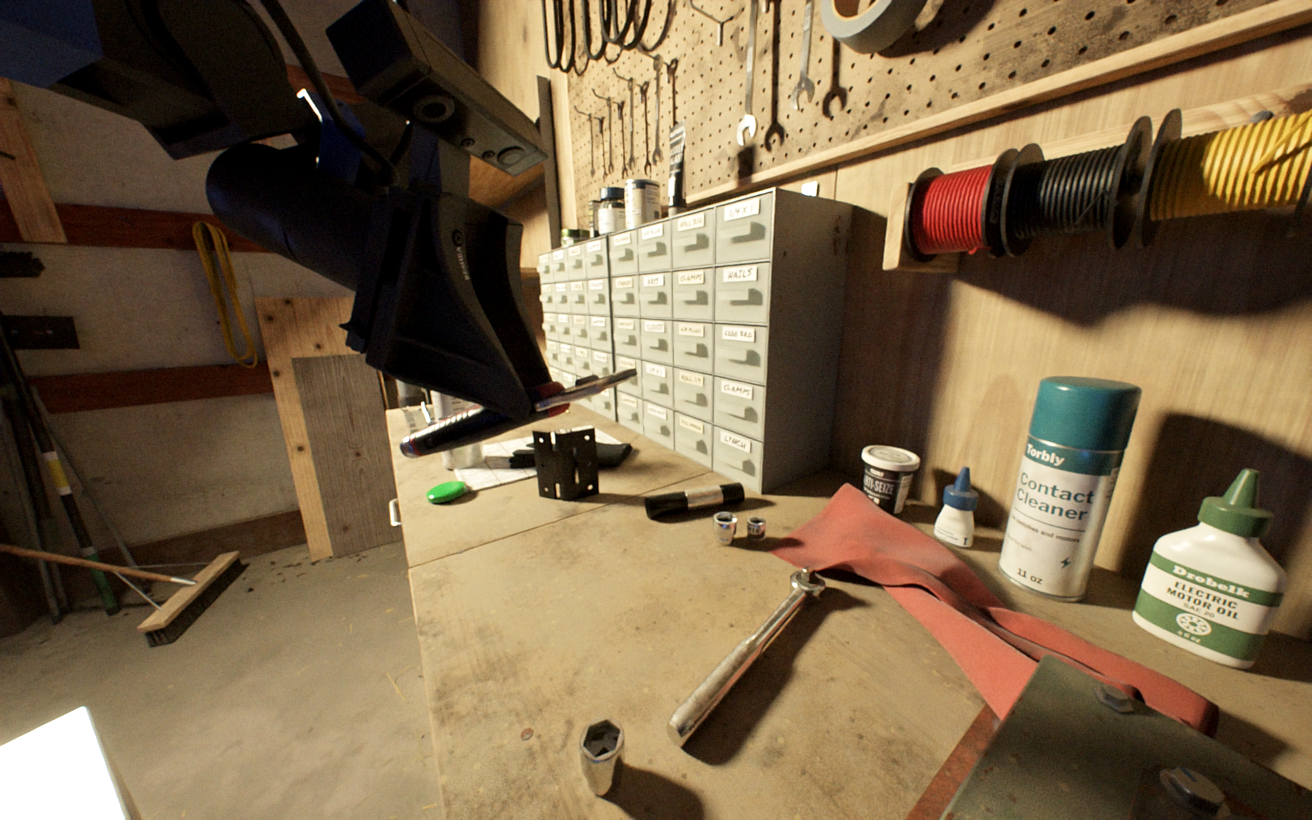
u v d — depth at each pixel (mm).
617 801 231
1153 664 312
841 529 469
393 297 210
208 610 1618
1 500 1537
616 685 300
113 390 1613
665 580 411
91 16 160
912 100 476
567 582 410
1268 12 289
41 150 1438
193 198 1657
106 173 1525
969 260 478
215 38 186
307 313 1904
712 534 490
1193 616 316
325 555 1942
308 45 1754
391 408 2192
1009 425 472
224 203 225
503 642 339
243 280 1783
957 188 360
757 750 256
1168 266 360
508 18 1497
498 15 1573
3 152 1336
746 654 304
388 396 2173
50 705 1241
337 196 225
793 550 455
